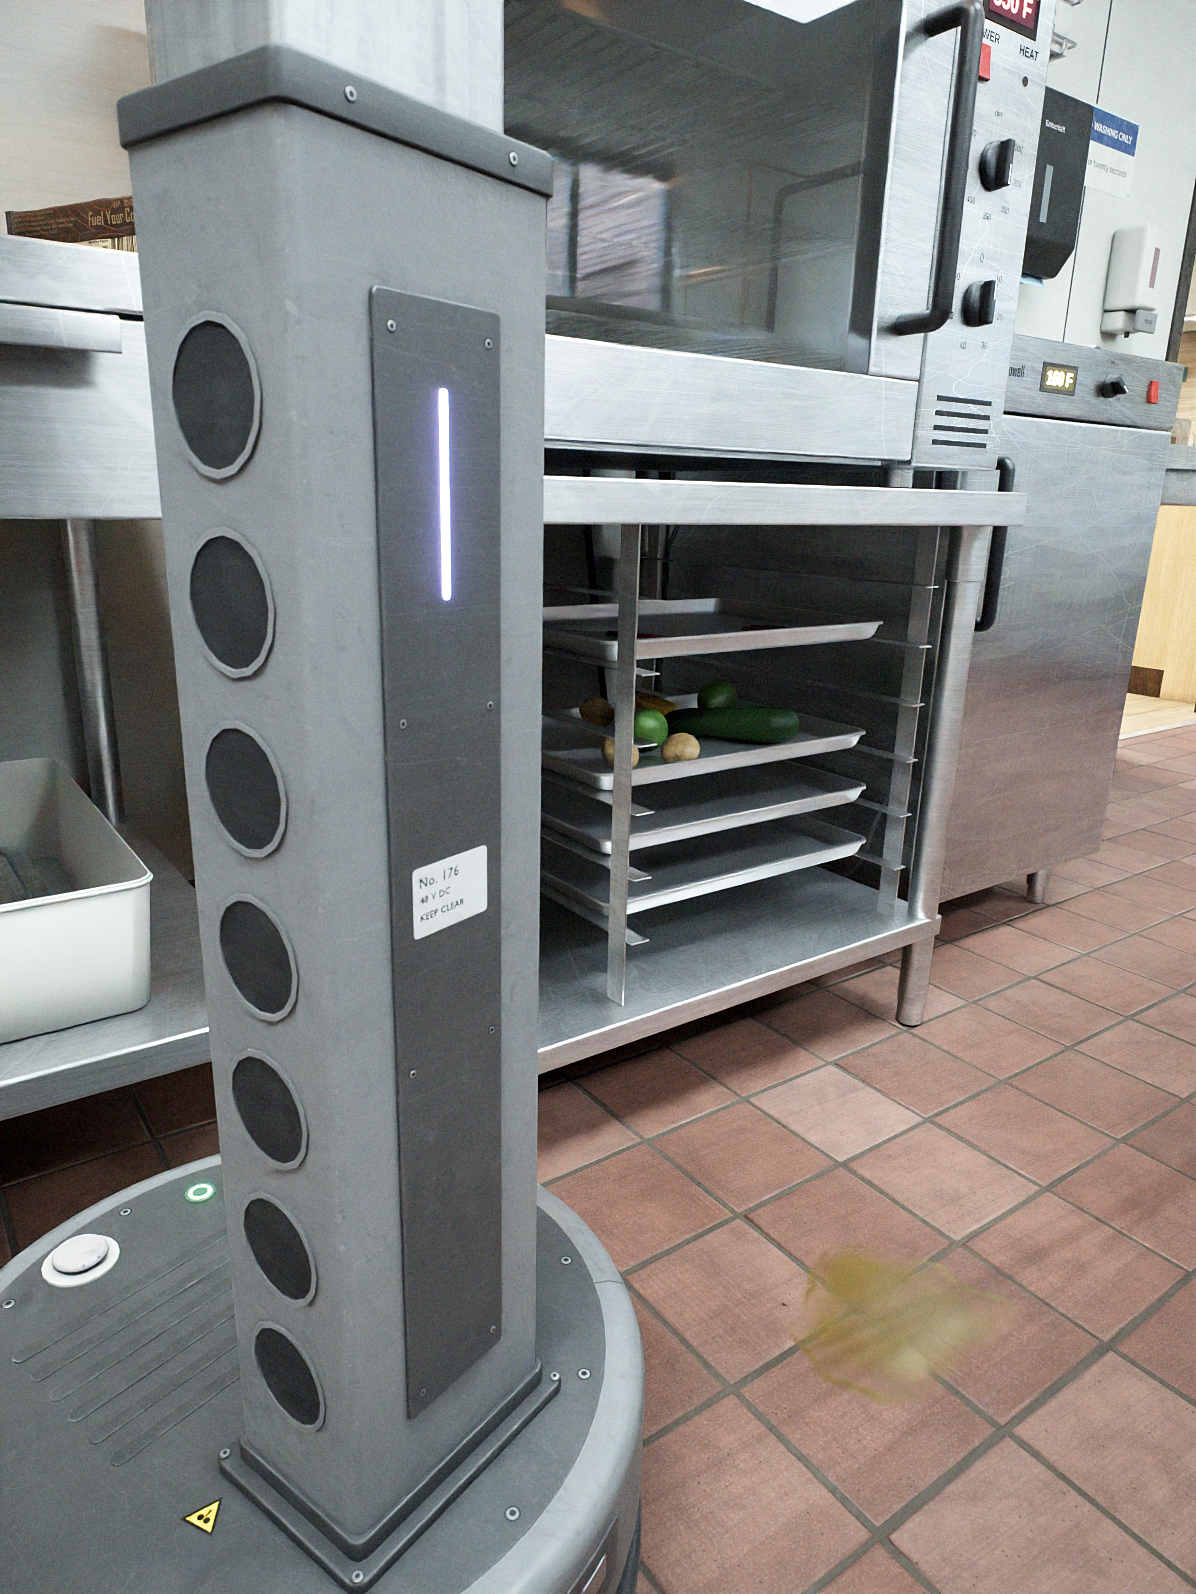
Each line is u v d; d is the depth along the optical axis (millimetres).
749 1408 862
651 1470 803
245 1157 485
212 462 386
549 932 1363
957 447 1231
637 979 1237
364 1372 478
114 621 1467
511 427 436
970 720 1565
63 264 696
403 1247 481
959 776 1584
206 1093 1285
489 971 492
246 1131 477
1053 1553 748
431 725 429
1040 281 2348
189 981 1009
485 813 467
